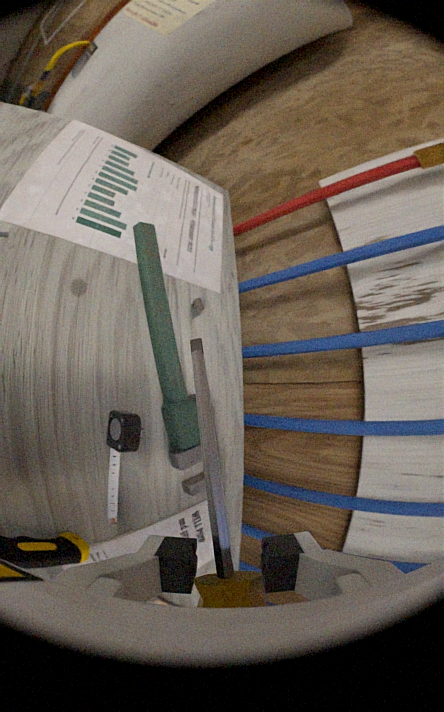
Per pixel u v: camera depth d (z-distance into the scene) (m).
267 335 0.452
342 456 0.307
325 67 0.360
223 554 0.051
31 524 0.137
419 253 0.258
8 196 0.186
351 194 0.335
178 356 0.267
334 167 0.375
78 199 0.236
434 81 0.169
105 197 0.259
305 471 0.343
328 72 0.357
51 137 0.217
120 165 0.279
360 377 0.319
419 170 0.244
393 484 0.225
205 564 0.231
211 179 0.646
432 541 0.139
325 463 0.323
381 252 0.260
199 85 0.450
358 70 0.293
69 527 0.157
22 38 0.267
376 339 0.253
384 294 0.294
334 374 0.349
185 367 0.290
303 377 0.387
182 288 0.310
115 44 0.290
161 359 0.254
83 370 0.214
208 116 0.732
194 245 0.337
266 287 0.468
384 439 0.257
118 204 0.269
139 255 0.265
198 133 0.755
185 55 0.330
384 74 0.248
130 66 0.357
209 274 0.345
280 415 0.403
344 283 0.357
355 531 0.231
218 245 0.371
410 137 0.255
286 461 0.373
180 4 0.168
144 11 0.191
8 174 0.185
